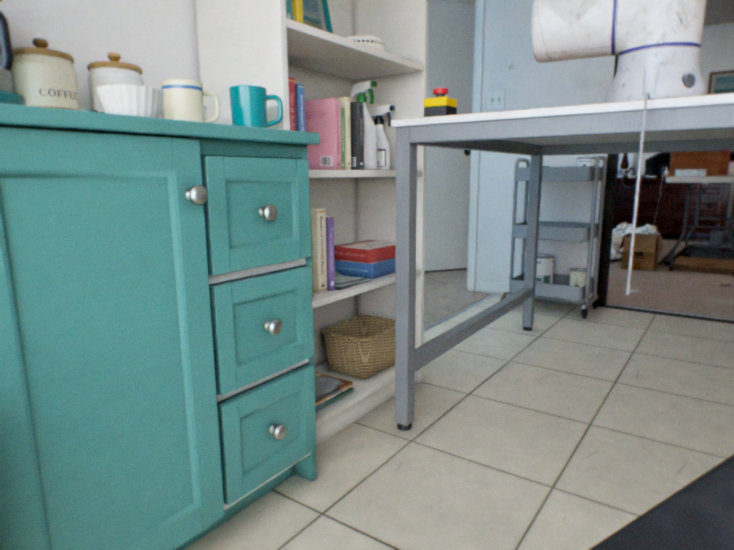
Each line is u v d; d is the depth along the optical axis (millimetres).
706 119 1031
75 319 780
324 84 1766
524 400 1788
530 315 2560
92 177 778
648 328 2608
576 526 1146
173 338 924
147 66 1273
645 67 1093
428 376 2008
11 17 1031
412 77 1760
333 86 1805
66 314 769
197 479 993
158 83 1301
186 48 1355
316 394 1549
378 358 1781
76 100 1009
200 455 991
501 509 1206
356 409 1648
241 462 1084
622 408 1720
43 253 734
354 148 1552
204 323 966
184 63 1355
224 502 1074
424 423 1628
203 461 999
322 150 1495
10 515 728
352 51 1452
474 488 1288
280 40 1196
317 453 1456
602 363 2131
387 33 1788
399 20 1754
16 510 733
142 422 891
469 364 2132
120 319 839
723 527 147
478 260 3435
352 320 1946
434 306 3084
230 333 1021
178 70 1343
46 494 773
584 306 2747
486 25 3156
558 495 1257
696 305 3057
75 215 764
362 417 1672
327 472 1363
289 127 1246
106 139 782
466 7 3878
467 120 1296
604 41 1141
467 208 4187
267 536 1122
